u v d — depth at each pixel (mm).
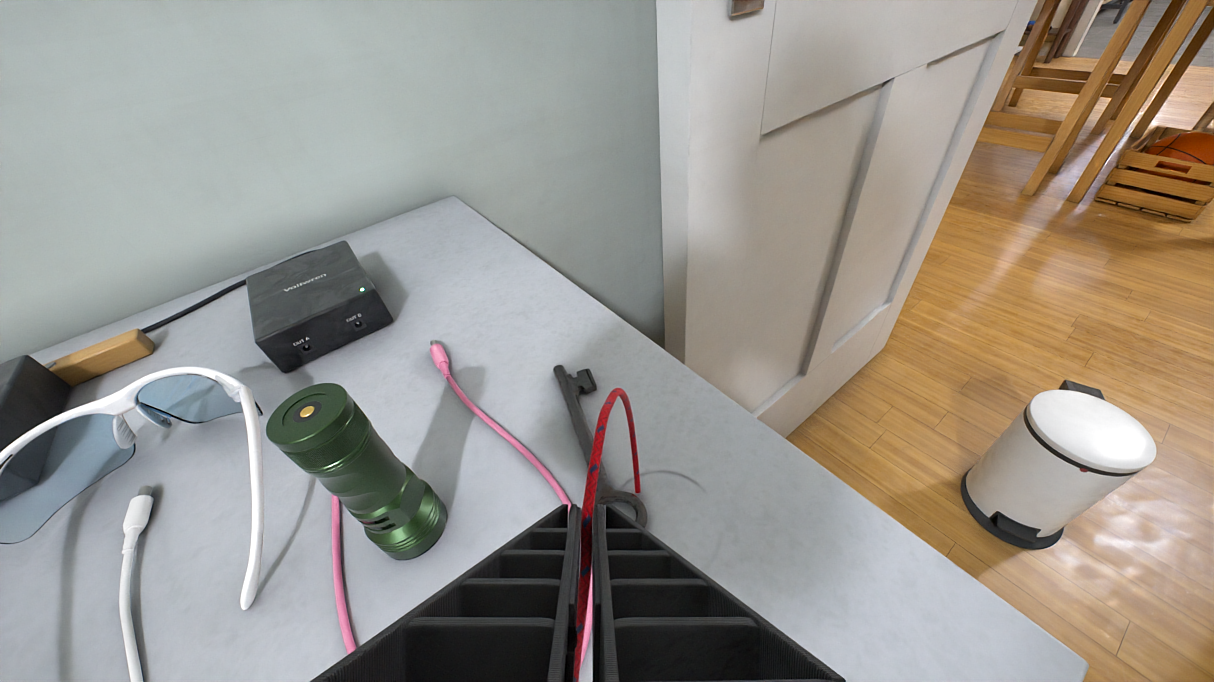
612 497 221
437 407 289
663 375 289
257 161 438
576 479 238
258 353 356
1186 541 821
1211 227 1548
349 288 346
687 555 202
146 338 374
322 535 229
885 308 1070
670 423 259
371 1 431
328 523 234
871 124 599
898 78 556
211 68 386
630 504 219
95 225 389
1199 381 1080
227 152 420
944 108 728
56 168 358
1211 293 1303
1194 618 733
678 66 353
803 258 673
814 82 452
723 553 201
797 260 664
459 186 578
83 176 370
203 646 194
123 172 384
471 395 294
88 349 353
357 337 351
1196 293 1310
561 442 258
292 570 217
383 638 59
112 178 381
